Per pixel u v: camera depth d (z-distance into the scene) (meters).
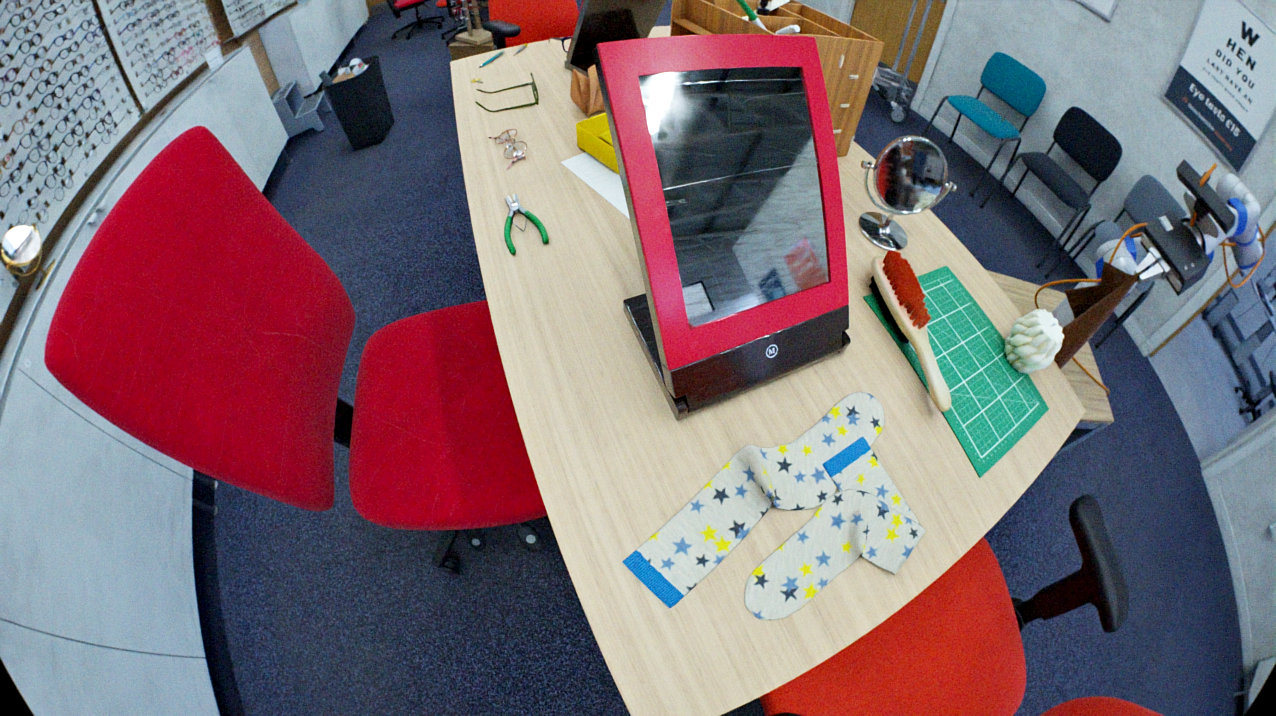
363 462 0.676
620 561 0.369
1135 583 0.700
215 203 0.404
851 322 0.531
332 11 2.884
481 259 0.583
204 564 0.804
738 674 0.303
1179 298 1.041
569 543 0.377
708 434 0.445
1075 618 0.718
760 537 0.381
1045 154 1.616
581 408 0.460
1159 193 0.992
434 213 1.742
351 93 1.805
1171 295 1.096
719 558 0.368
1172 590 0.591
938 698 0.374
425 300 1.462
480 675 0.795
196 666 0.468
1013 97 1.700
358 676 0.734
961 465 0.412
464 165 0.723
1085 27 1.047
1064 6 1.097
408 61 3.077
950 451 0.423
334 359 0.685
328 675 0.713
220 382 0.387
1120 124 1.132
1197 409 1.097
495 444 0.708
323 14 2.642
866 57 0.574
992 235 1.796
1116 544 0.829
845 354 0.503
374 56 1.938
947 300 0.557
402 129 2.241
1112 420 0.603
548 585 0.952
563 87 0.914
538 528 1.038
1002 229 1.839
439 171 1.934
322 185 1.943
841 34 0.628
